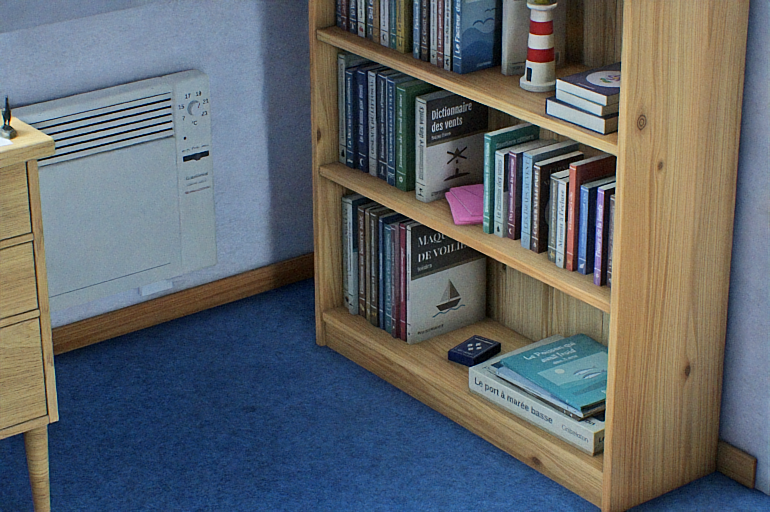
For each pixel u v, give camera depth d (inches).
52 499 132.59
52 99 146.34
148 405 145.45
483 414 139.39
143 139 149.16
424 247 145.34
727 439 134.50
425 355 145.97
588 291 126.17
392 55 137.89
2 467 136.78
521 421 136.04
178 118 150.29
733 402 133.07
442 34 134.03
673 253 125.17
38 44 144.10
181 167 151.93
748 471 132.86
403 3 136.84
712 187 125.48
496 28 134.23
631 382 126.70
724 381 133.28
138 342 155.66
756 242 127.44
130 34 148.77
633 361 126.14
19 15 140.76
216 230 159.92
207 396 146.76
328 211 150.58
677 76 120.00
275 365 151.61
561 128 123.90
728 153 125.39
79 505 131.82
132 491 133.53
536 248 132.02
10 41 142.57
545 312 146.30
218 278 161.66
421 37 136.10
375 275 149.00
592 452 131.00
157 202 151.58
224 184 158.92
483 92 129.92
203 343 155.40
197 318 159.85
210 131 152.58
